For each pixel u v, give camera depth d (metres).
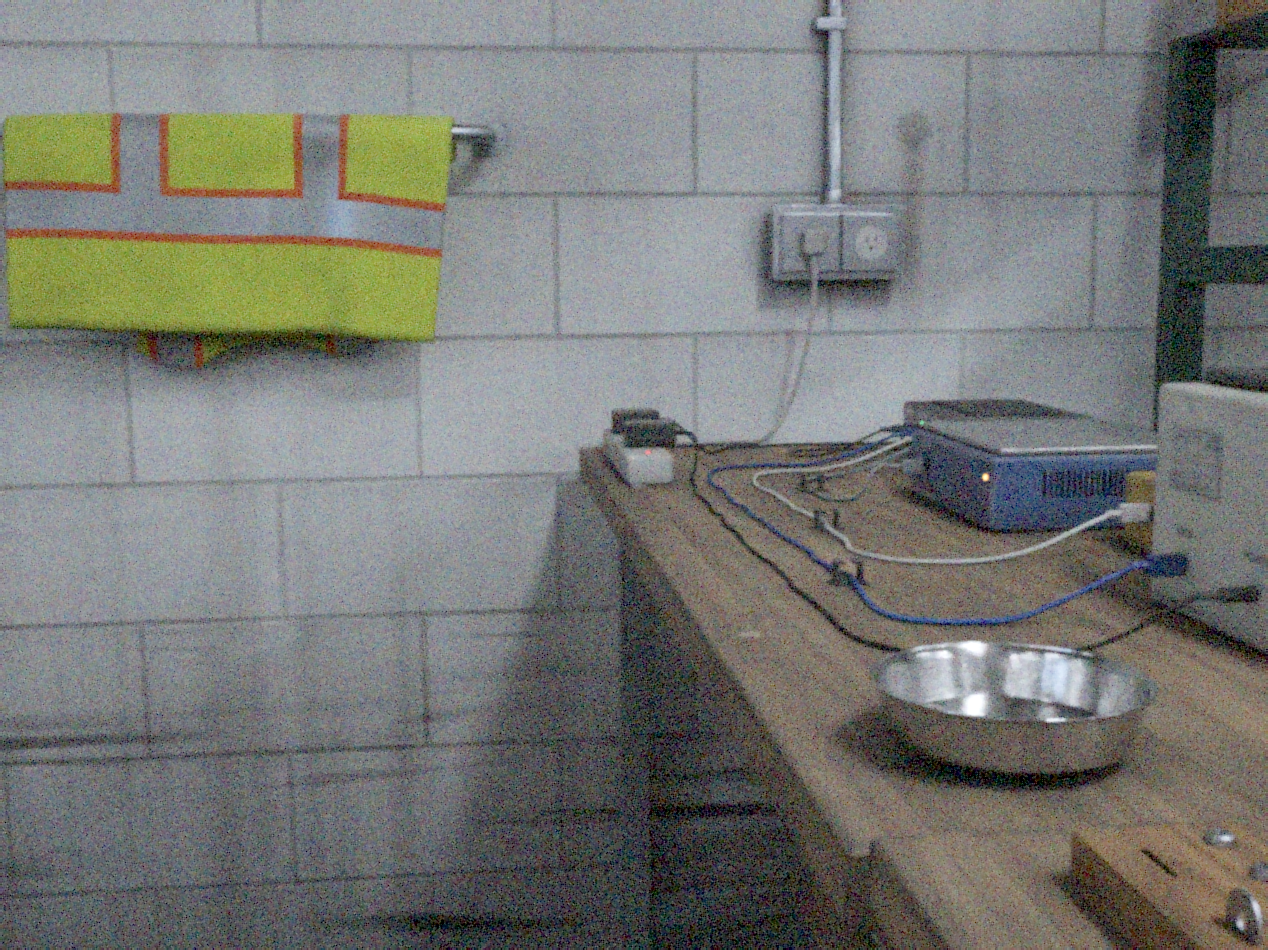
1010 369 2.255
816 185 2.181
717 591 1.202
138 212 1.979
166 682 2.174
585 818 2.279
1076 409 2.277
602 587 2.230
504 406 2.174
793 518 1.542
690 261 2.175
